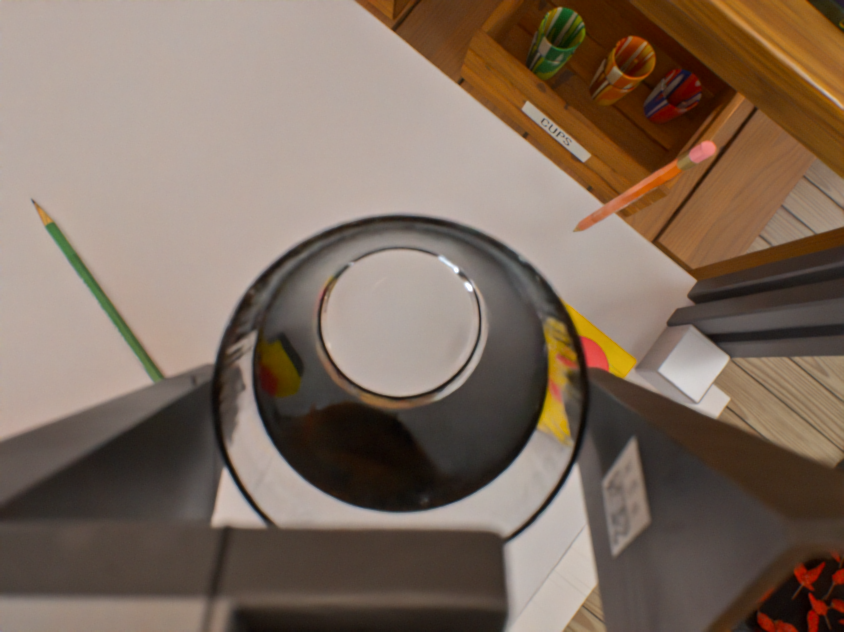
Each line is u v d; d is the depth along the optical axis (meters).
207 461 0.142
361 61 0.472
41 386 0.438
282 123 0.464
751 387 1.416
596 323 0.474
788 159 1.298
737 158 1.289
